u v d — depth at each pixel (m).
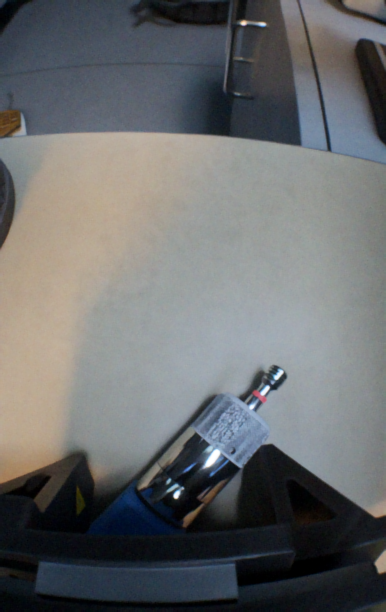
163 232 0.158
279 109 0.287
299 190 0.164
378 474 0.137
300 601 0.053
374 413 0.143
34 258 0.156
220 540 0.067
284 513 0.097
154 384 0.145
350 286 0.154
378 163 0.170
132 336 0.149
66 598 0.058
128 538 0.069
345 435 0.141
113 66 1.099
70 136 0.170
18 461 0.137
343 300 0.153
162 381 0.145
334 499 0.098
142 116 1.042
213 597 0.058
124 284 0.153
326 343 0.149
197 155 0.167
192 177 0.164
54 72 1.098
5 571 0.070
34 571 0.069
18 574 0.070
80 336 0.148
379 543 0.084
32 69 1.107
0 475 0.135
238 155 0.168
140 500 0.115
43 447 0.139
